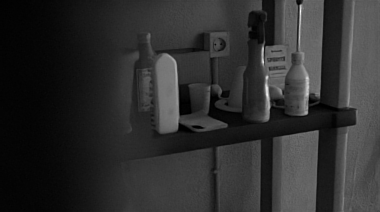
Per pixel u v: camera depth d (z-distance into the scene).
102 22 0.060
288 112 1.183
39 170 0.056
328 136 1.262
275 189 1.575
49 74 0.053
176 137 1.053
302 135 1.716
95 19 0.059
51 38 0.055
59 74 0.054
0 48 0.053
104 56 0.058
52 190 0.058
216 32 1.444
